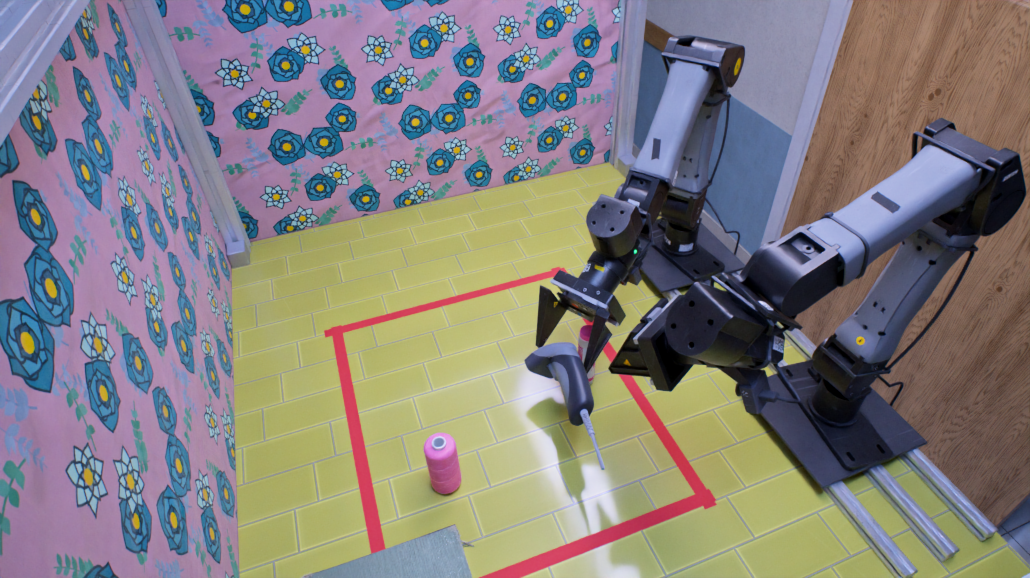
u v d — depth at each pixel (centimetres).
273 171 121.0
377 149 126.0
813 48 186.3
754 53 212.0
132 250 69.1
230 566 73.3
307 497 83.7
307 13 105.3
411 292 115.4
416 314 110.8
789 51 196.1
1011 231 133.8
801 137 191.4
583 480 84.6
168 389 68.9
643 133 302.2
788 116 204.1
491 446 89.2
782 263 58.5
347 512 81.9
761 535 77.8
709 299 56.6
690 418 91.9
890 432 85.8
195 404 77.1
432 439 79.1
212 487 74.8
